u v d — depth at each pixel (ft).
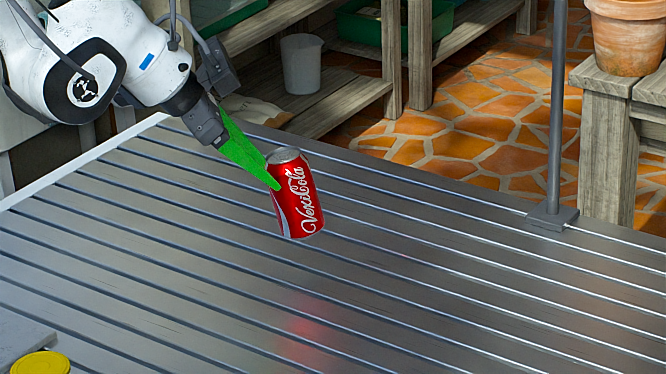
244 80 13.101
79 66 5.436
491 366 5.745
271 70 13.281
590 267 6.381
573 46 14.526
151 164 7.436
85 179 7.315
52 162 11.511
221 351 5.909
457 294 6.228
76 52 5.588
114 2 5.656
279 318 6.111
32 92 5.678
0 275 6.519
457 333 5.961
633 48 6.742
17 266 6.575
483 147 12.589
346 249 6.599
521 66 14.119
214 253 6.612
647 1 6.583
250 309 6.182
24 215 7.037
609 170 7.058
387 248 6.593
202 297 6.281
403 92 13.679
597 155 7.061
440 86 13.771
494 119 13.082
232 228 6.812
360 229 6.758
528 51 14.443
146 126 7.867
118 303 6.264
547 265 6.410
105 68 5.623
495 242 6.606
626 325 5.967
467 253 6.527
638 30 6.681
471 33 13.895
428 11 12.887
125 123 9.991
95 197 7.166
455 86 13.757
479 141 12.695
